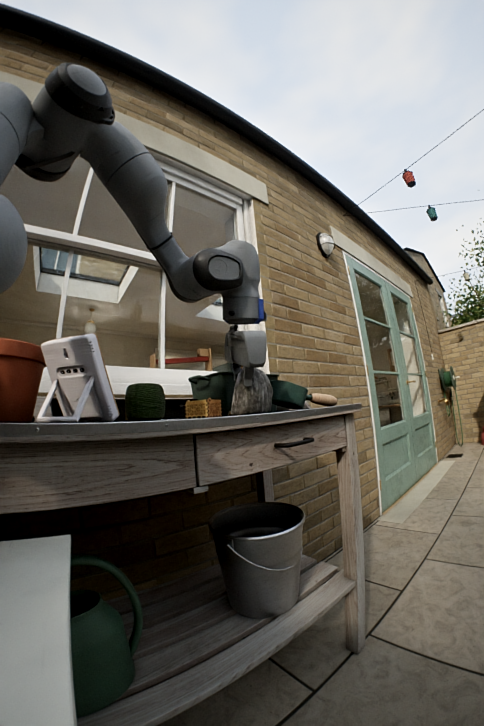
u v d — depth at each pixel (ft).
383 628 2.263
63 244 2.899
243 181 4.945
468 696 1.128
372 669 1.729
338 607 2.813
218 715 1.395
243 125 5.068
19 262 0.674
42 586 0.600
